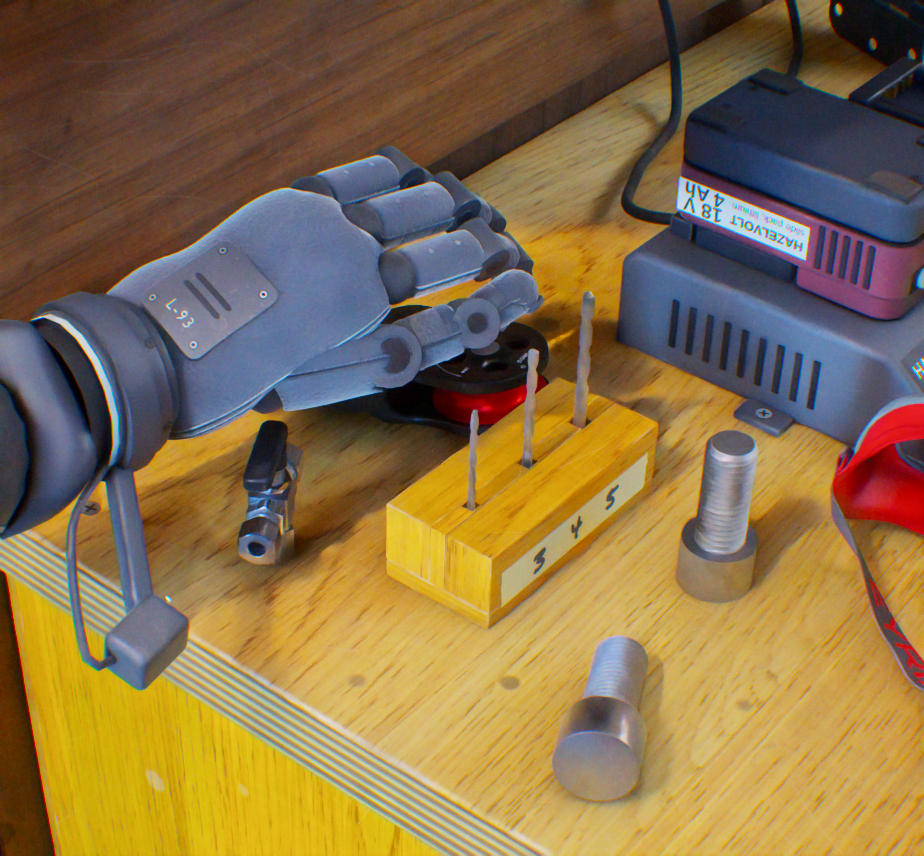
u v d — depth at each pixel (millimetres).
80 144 730
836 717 672
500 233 728
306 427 806
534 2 948
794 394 807
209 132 790
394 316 848
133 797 837
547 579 730
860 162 777
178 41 751
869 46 1125
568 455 736
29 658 840
